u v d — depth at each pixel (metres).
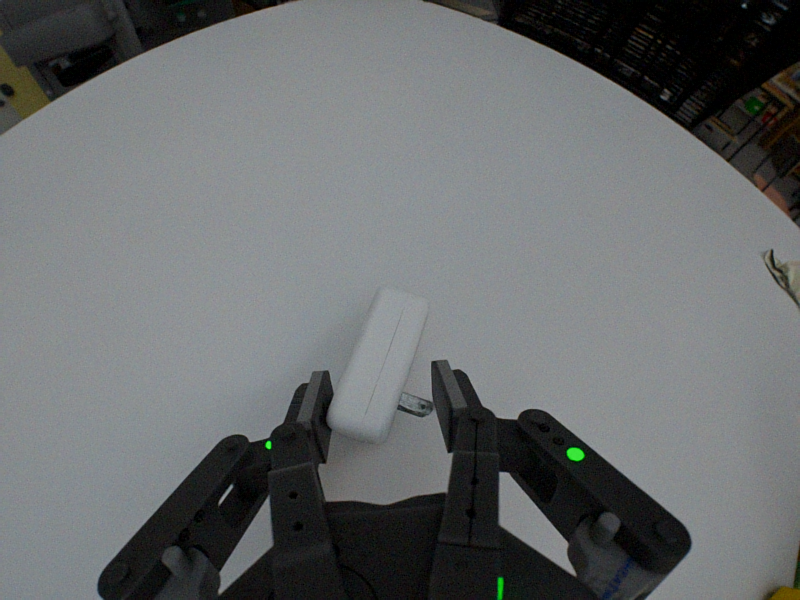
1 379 0.140
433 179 0.244
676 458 0.156
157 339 0.168
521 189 0.251
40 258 0.184
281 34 0.391
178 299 0.181
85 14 0.322
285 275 0.194
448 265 0.207
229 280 0.190
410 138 0.268
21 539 0.102
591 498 0.059
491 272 0.208
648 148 0.334
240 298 0.185
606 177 0.280
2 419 0.129
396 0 0.535
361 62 0.345
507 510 0.142
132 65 0.346
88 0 0.330
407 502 0.068
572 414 0.168
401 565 0.052
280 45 0.367
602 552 0.050
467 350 0.182
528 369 0.179
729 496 0.143
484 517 0.055
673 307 0.212
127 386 0.153
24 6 0.292
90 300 0.174
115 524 0.118
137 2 0.690
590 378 0.179
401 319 0.131
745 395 0.179
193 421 0.150
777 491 0.142
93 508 0.119
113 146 0.249
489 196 0.242
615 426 0.165
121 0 0.350
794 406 0.177
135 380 0.155
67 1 0.317
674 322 0.205
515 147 0.280
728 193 0.326
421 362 0.177
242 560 0.121
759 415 0.172
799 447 0.159
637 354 0.189
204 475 0.075
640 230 0.249
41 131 0.267
